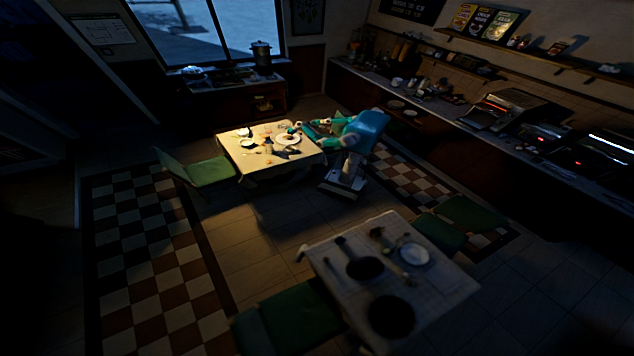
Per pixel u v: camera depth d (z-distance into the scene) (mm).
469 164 2521
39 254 1860
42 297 1724
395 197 2634
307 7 2815
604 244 2255
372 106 3340
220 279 1888
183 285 1839
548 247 2283
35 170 2608
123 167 2720
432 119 2600
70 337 1565
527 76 2162
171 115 3322
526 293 1952
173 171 1735
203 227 2218
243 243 2125
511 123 2180
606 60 1739
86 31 2139
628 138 1672
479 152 2345
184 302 1754
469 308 1841
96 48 2287
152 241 2087
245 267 1970
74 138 2994
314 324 1350
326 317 1378
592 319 1836
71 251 1980
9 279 1569
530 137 2148
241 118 3332
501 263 2132
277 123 2423
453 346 1655
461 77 2668
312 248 1442
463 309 1833
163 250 2034
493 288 1965
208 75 2804
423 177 2898
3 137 2140
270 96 3365
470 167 2531
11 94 2333
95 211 2274
